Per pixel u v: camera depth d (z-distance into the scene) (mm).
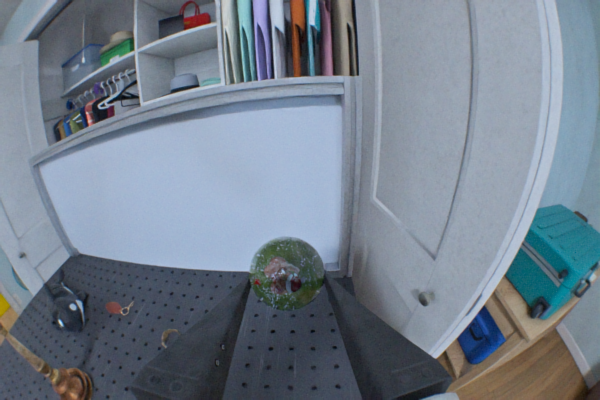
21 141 380
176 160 500
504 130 173
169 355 62
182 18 711
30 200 468
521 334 351
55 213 585
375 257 602
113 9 751
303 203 557
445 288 306
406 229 439
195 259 660
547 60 91
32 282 417
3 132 256
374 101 480
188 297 565
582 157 511
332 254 638
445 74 254
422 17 250
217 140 479
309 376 362
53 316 304
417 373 55
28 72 303
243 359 399
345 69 685
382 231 544
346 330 101
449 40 219
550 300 302
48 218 579
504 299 456
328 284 156
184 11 877
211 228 597
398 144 433
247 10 565
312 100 439
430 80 291
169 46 786
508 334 414
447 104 269
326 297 568
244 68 659
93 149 470
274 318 511
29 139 427
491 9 122
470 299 245
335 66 812
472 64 197
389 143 470
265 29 605
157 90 928
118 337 386
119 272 630
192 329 84
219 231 602
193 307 532
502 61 144
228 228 596
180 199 553
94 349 320
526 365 558
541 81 104
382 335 84
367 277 700
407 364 61
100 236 637
